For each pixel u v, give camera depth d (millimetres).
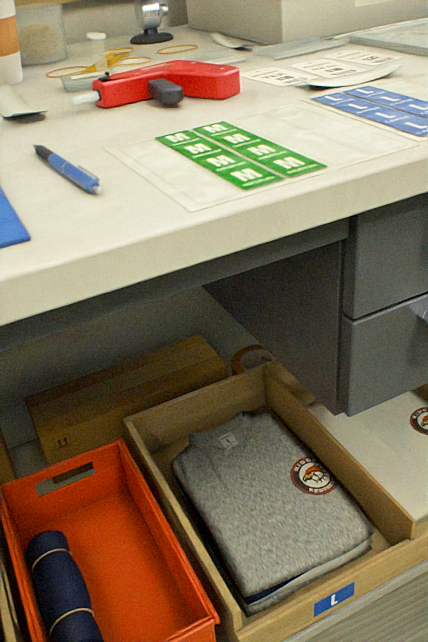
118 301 420
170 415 1147
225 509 980
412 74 630
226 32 925
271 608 887
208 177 434
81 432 1105
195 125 545
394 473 1060
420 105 530
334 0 805
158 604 913
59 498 1041
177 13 1063
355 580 868
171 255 377
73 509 1068
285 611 827
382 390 593
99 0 998
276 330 671
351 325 532
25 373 1264
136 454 1094
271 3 795
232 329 1464
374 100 556
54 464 1012
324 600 853
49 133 565
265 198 394
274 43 820
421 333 578
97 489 1071
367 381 576
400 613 1078
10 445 1332
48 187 446
